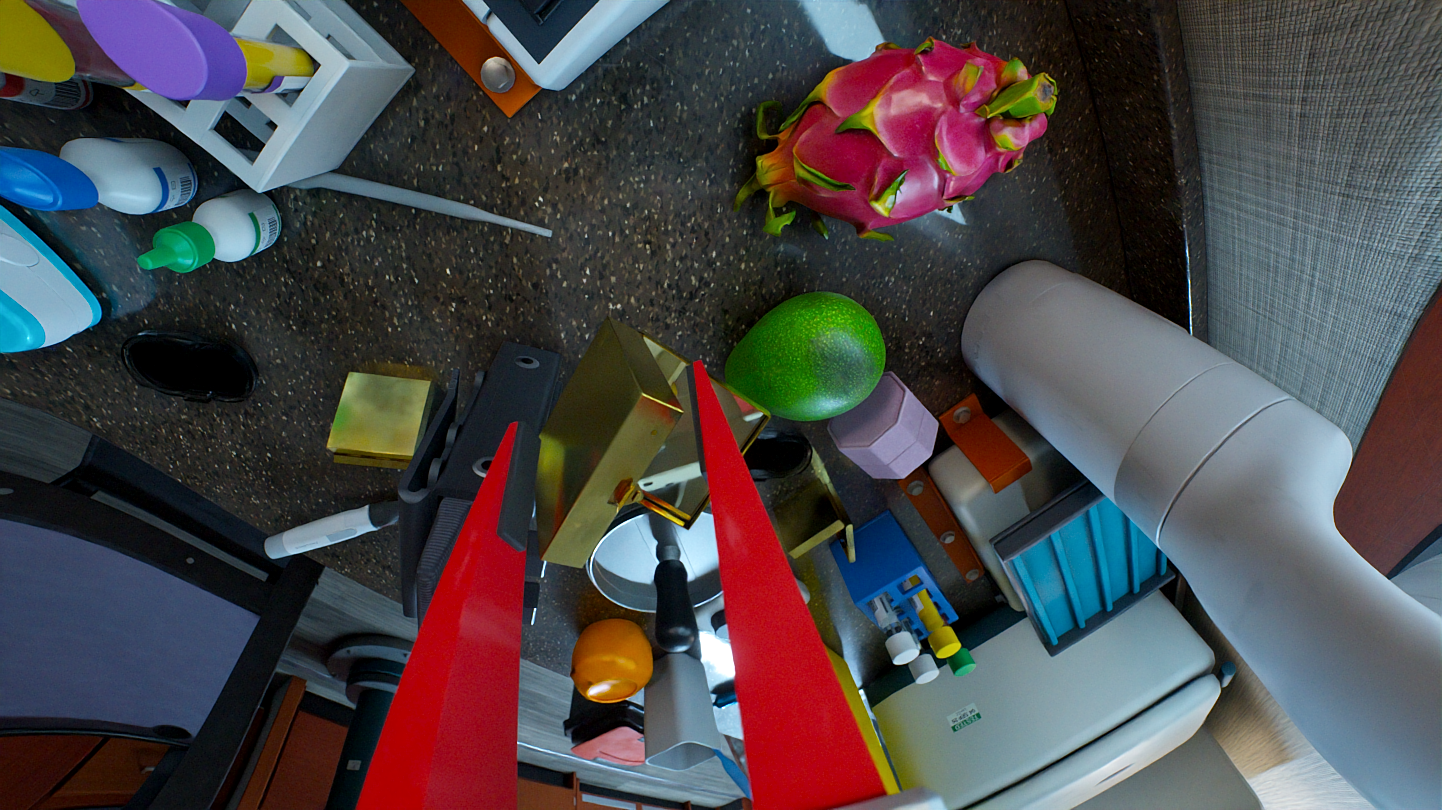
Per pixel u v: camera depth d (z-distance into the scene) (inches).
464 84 7.29
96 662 23.69
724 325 11.04
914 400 11.38
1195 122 8.03
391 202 8.05
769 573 2.70
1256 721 20.95
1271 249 8.13
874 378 9.02
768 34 7.87
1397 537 8.18
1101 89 9.00
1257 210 7.91
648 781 115.11
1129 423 7.91
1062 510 11.29
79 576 19.99
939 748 18.88
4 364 7.50
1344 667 4.40
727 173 9.17
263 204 7.11
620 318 10.42
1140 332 8.43
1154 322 8.59
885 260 10.93
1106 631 17.82
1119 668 16.75
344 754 55.33
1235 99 6.86
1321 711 4.82
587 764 102.28
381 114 7.19
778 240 10.16
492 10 5.34
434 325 9.56
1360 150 5.55
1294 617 5.05
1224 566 6.20
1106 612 16.12
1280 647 5.35
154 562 20.38
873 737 18.16
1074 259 11.92
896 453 11.45
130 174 5.66
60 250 6.73
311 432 10.16
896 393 11.40
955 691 19.96
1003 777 16.90
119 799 45.82
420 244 8.61
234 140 6.64
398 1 6.27
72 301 6.83
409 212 8.24
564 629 16.14
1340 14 4.96
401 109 7.24
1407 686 3.86
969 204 10.52
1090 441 8.77
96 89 5.78
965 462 13.66
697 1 7.35
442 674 2.73
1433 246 5.45
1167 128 8.09
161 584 21.54
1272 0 5.39
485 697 2.94
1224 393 6.78
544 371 9.29
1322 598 4.65
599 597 15.53
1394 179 5.41
